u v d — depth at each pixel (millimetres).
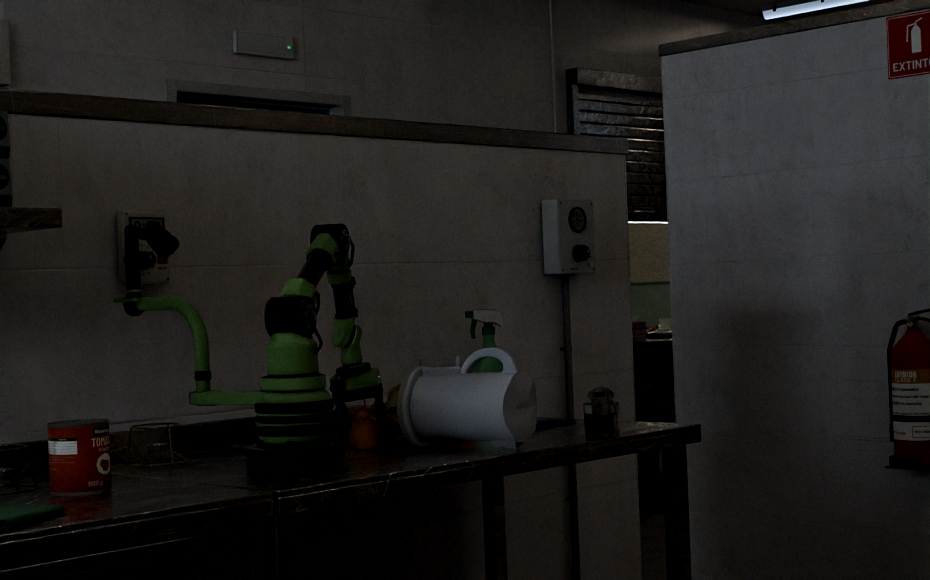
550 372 3863
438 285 3569
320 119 3300
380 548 3410
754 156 5220
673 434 3082
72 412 2837
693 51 5392
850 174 4951
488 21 7433
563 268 3806
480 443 2926
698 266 5408
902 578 4864
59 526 2039
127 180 2940
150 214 2934
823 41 5008
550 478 3852
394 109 6944
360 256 3388
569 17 7898
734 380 5311
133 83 5902
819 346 5060
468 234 3650
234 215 3130
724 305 5332
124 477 2585
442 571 3555
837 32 4968
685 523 3155
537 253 3837
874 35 4871
